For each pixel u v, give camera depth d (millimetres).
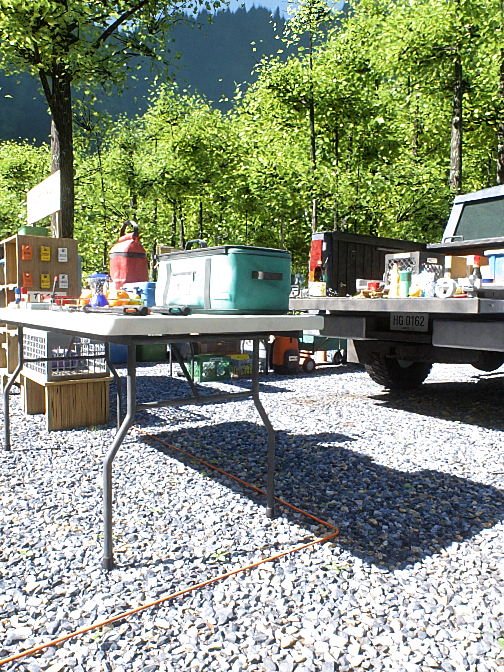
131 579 1406
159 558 1520
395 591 1379
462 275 4178
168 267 1828
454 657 1116
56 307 2128
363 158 30864
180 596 1342
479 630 1206
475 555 1566
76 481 2202
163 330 1310
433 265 4212
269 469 1813
